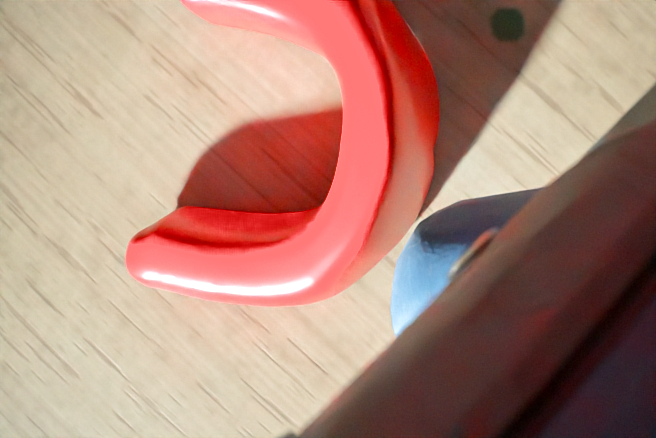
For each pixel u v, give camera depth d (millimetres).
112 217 181
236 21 163
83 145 179
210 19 166
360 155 149
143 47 174
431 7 164
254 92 172
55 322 187
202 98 174
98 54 176
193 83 174
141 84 175
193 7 161
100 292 184
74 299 185
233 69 172
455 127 167
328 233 153
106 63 176
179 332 183
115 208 181
